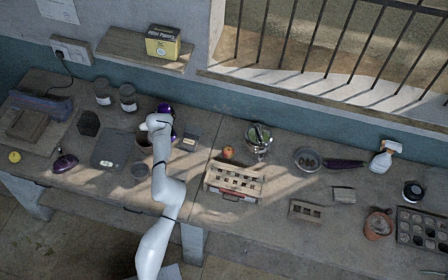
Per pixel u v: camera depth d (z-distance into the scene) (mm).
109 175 1839
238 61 1878
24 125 1905
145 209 1761
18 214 2599
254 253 2233
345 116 1833
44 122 1926
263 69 1854
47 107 1978
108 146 1908
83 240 2518
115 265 2437
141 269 1262
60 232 2542
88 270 2414
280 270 2184
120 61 1963
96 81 1966
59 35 1933
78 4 1731
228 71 1838
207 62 1807
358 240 1709
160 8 1621
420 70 1891
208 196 1799
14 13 1894
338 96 1778
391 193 1846
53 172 1836
